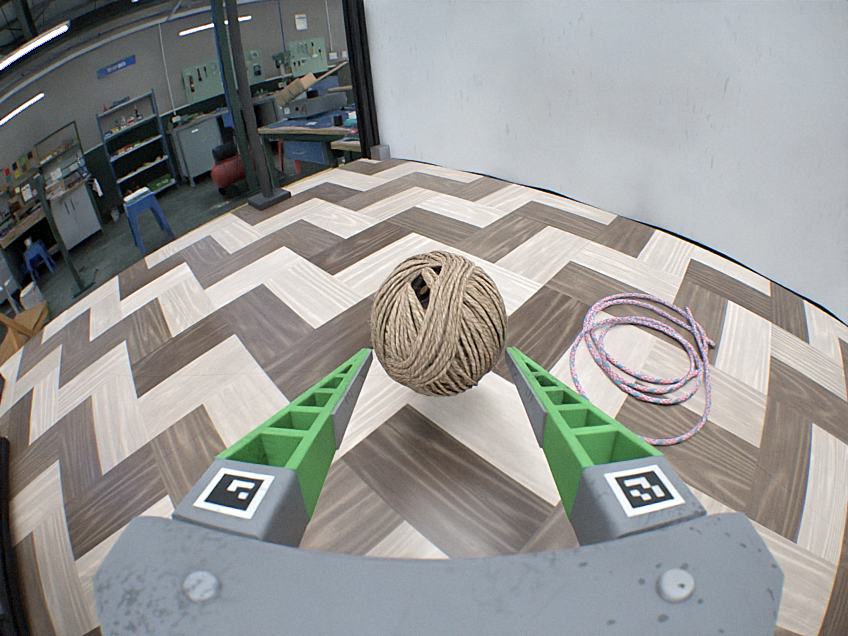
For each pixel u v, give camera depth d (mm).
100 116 2868
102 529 148
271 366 269
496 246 383
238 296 349
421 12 457
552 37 363
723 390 209
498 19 388
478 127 526
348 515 177
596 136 400
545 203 467
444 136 573
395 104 610
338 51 5441
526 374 136
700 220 359
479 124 521
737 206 312
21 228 2255
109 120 3200
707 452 176
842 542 82
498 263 356
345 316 310
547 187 506
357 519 175
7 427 198
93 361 284
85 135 2996
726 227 335
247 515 59
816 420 163
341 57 5550
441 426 220
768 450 162
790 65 167
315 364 268
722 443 177
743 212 308
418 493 186
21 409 222
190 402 242
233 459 79
